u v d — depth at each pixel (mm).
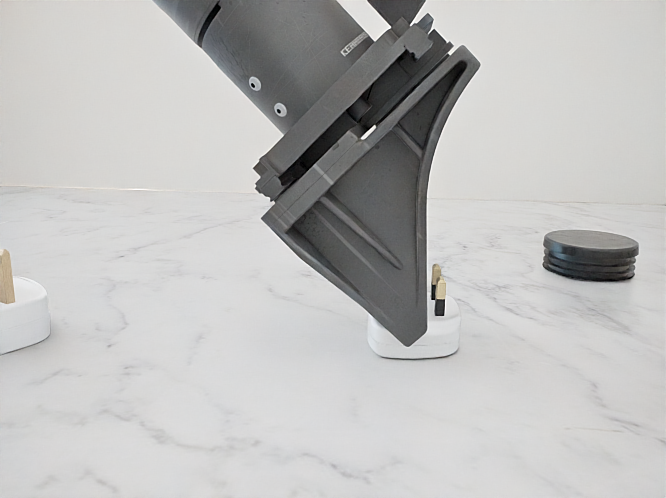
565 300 369
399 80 270
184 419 232
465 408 242
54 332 311
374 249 266
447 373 272
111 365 276
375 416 236
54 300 358
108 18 698
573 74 664
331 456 210
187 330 316
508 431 226
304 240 263
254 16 253
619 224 582
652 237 531
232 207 640
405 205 260
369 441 219
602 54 656
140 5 691
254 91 269
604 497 190
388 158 255
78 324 322
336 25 259
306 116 251
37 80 722
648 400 250
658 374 274
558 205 674
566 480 198
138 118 721
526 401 248
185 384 259
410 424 230
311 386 259
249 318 334
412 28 239
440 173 702
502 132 685
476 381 265
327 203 247
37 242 488
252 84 264
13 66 721
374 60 243
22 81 724
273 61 257
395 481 197
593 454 213
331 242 267
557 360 286
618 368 279
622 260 407
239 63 263
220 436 221
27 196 687
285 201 246
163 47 699
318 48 255
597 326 329
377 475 200
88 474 198
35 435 220
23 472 199
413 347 282
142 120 721
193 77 704
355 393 253
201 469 202
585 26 651
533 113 677
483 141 689
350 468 203
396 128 242
